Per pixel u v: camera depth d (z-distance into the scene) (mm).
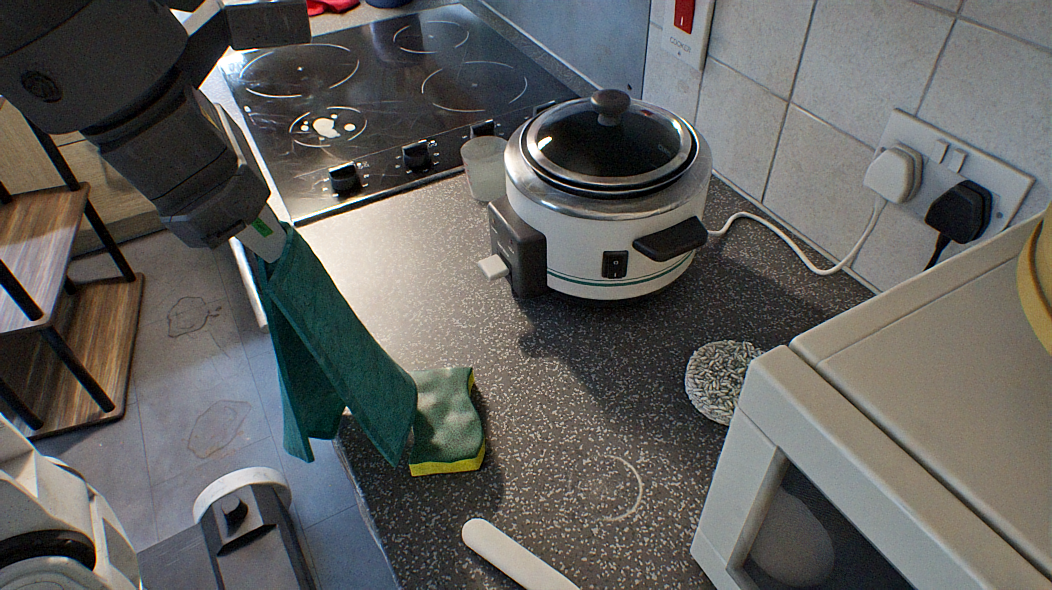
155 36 318
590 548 562
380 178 954
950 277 409
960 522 299
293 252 429
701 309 758
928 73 624
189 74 352
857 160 729
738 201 901
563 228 666
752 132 856
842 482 337
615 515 582
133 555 1072
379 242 860
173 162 342
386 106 1104
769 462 390
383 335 743
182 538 1357
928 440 328
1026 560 287
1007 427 332
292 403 453
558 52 1221
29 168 1992
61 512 849
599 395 676
